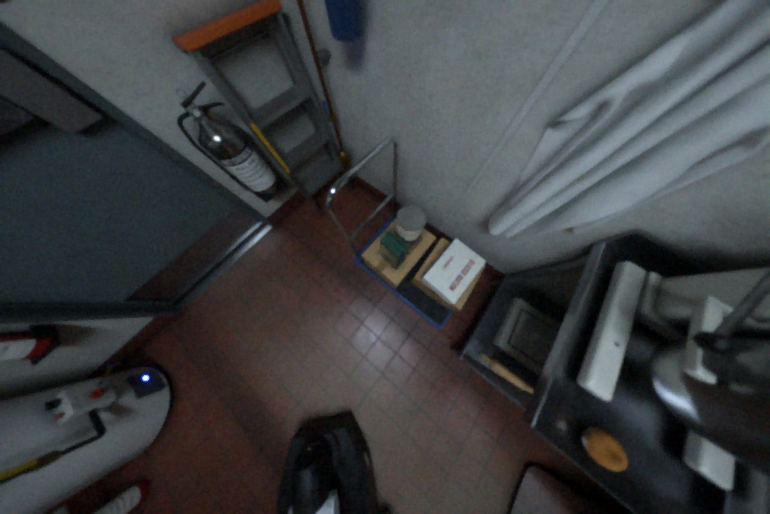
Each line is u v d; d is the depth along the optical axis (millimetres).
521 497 841
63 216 649
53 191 602
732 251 420
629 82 317
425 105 657
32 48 422
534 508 778
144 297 1044
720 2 243
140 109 611
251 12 607
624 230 542
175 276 1120
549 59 388
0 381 719
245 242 1401
